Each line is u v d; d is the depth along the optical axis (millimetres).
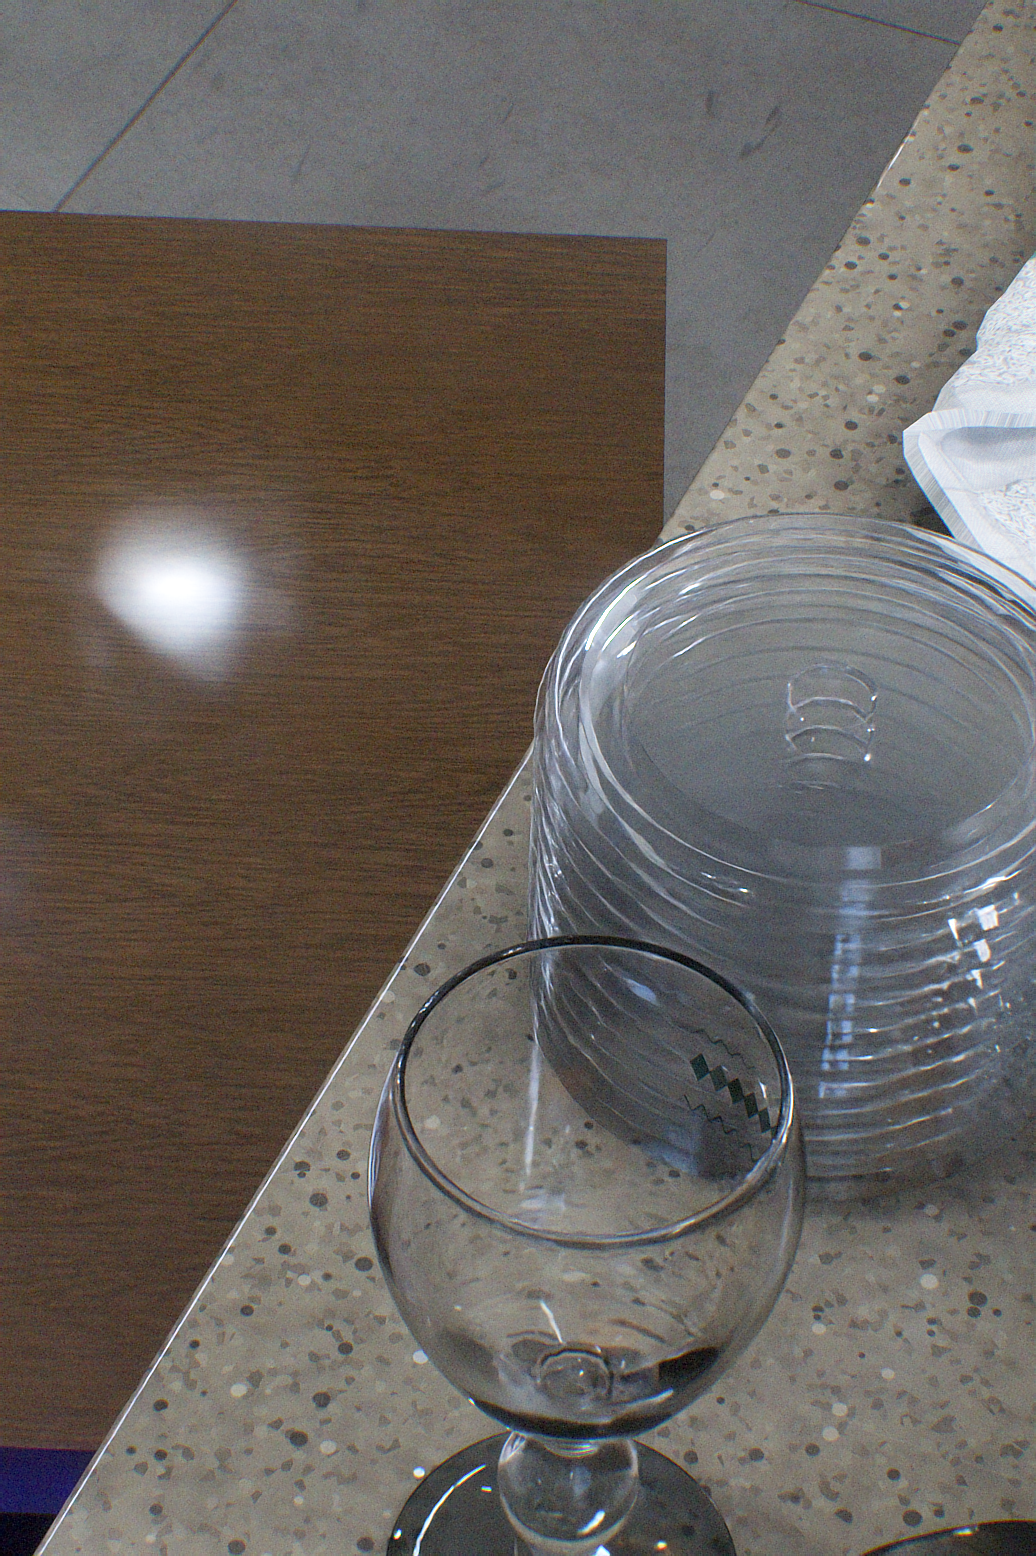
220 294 1588
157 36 2465
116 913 1354
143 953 1342
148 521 1493
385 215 2347
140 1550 640
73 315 1576
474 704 1430
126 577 1471
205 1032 1318
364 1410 661
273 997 1330
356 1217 689
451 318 1582
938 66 2468
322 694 1431
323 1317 674
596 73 2452
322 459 1520
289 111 2415
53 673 1434
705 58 2466
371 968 1340
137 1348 1228
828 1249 687
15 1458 1206
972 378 818
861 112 2432
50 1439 1204
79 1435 1205
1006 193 897
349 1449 655
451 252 1611
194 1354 668
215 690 1431
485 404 1546
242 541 1487
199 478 1511
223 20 2479
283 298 1587
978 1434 661
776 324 2287
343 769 1405
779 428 838
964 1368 670
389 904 1361
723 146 2404
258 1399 662
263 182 2365
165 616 1457
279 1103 1298
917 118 917
